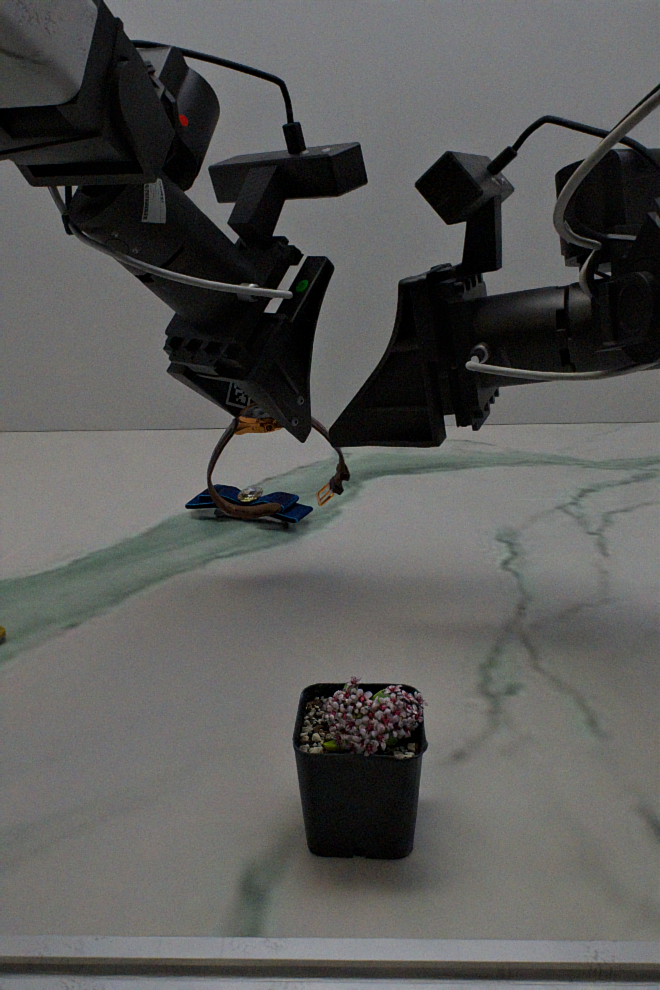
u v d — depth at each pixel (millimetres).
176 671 536
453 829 397
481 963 293
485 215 512
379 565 680
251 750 458
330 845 379
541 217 998
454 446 991
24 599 638
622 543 710
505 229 1003
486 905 355
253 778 436
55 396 1086
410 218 1003
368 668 534
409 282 500
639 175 473
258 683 520
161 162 463
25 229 1022
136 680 527
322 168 535
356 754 359
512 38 939
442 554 698
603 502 803
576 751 450
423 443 528
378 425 554
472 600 618
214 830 401
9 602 634
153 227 494
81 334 1060
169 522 782
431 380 517
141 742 467
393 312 1038
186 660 548
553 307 508
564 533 734
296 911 354
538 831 395
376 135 976
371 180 991
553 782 427
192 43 952
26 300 1049
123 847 392
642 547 701
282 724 480
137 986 287
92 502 839
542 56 944
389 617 597
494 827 398
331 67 955
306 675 528
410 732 384
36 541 746
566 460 930
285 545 724
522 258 1013
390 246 1014
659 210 419
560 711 485
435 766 441
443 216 473
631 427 1050
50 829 404
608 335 452
